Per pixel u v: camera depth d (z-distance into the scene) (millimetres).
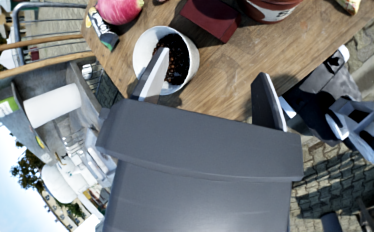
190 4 141
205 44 203
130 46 285
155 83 80
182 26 207
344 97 314
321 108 483
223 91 221
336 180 572
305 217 862
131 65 307
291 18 111
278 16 99
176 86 249
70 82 459
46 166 1121
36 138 495
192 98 259
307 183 783
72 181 1224
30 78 298
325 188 659
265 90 79
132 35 269
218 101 234
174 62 235
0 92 201
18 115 328
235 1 144
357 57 295
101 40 265
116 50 315
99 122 405
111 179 688
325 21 80
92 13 242
